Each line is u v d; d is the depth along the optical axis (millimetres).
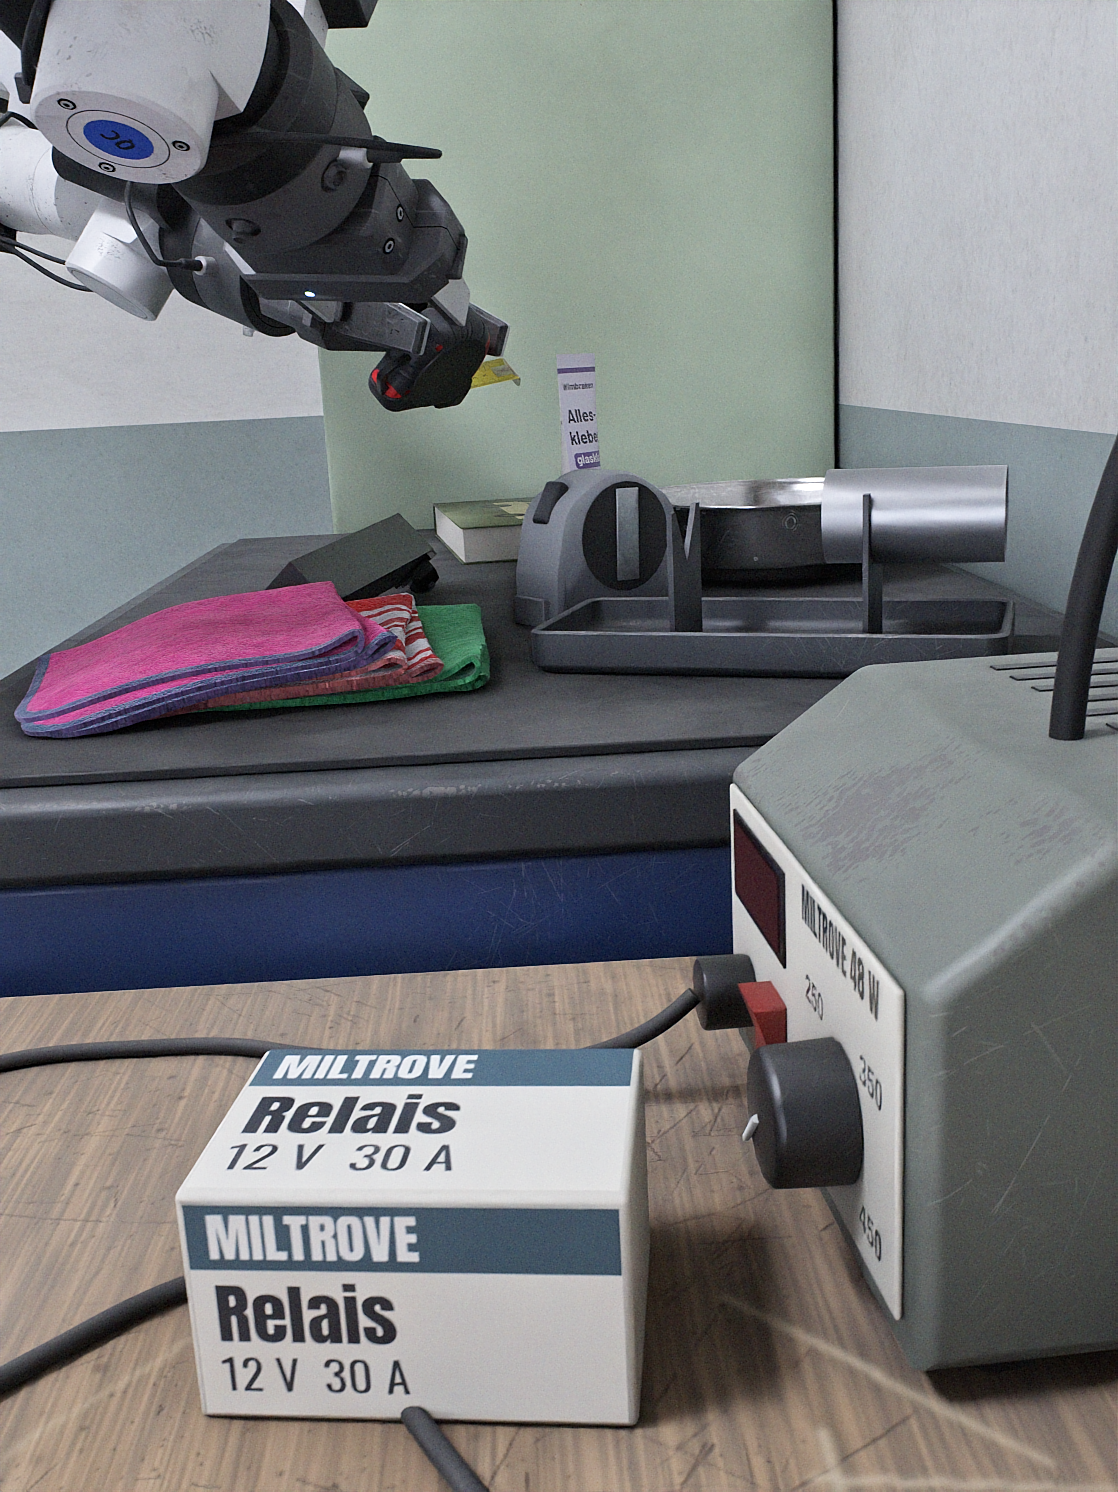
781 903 286
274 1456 228
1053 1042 216
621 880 439
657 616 607
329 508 1615
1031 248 718
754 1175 299
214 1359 233
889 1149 229
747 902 316
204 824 426
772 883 291
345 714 498
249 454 1598
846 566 747
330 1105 251
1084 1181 222
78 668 546
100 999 401
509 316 1125
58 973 440
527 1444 228
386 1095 254
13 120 1100
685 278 1123
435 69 1081
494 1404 230
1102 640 557
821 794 291
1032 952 212
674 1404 235
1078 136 652
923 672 321
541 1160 230
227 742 468
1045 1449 221
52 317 1556
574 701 500
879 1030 230
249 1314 230
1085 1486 214
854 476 524
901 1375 239
